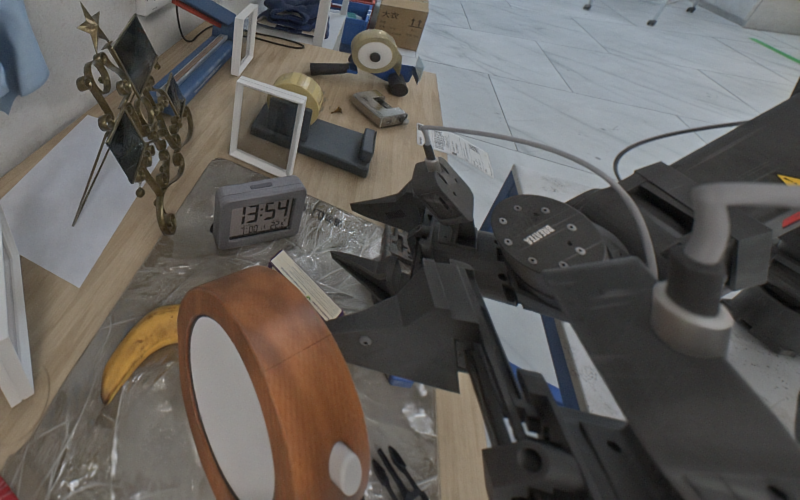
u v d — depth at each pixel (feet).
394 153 2.234
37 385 1.245
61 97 2.476
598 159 5.347
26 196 1.960
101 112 2.627
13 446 1.114
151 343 1.280
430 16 10.423
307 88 2.162
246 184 1.622
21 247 1.697
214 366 0.626
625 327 0.317
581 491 0.377
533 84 7.176
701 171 0.928
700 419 0.261
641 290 0.327
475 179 5.024
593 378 1.283
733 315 1.448
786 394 1.241
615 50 8.455
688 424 0.264
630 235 0.925
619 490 0.366
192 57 3.112
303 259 1.637
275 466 0.481
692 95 6.800
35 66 1.837
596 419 0.428
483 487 1.035
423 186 1.095
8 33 1.802
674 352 0.289
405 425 1.148
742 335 1.397
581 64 7.877
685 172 0.944
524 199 0.956
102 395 1.176
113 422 1.160
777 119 0.905
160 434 1.136
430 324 0.565
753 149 0.898
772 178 0.853
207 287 0.656
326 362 0.547
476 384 0.521
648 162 5.287
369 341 0.600
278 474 0.476
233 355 0.582
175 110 2.239
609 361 0.307
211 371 0.633
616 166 1.539
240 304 0.600
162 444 1.116
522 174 2.128
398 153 2.234
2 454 1.099
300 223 1.800
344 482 0.464
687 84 7.138
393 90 2.777
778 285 1.307
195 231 1.766
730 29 9.473
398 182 2.030
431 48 8.610
